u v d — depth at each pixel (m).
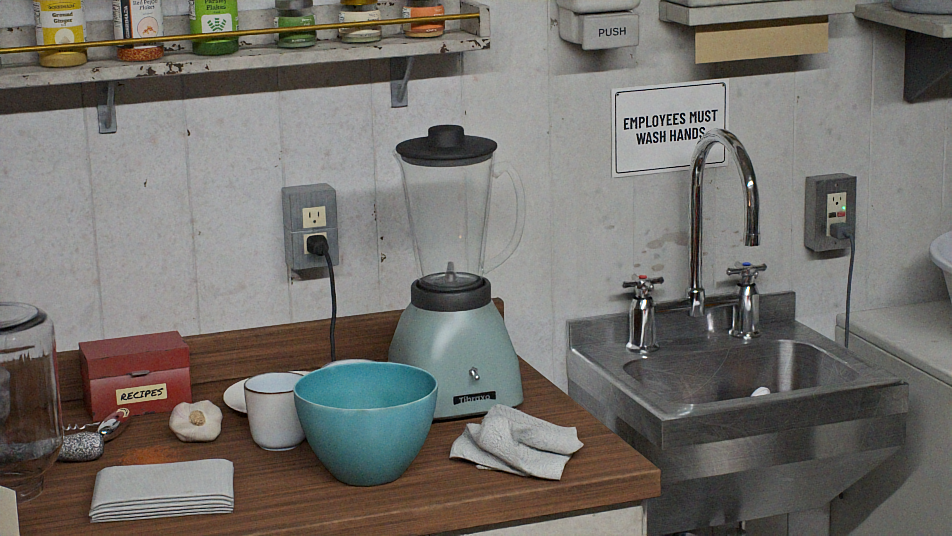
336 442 2.358
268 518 2.323
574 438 2.477
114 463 2.515
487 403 2.631
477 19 2.750
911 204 3.181
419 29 2.737
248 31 2.634
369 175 2.853
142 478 2.383
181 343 2.706
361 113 2.825
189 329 2.819
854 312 3.181
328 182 2.834
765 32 2.927
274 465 2.493
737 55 2.921
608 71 2.940
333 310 2.731
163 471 2.407
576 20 2.831
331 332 2.729
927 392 2.935
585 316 3.031
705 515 2.912
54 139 2.685
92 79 2.577
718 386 3.018
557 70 2.912
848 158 3.120
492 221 2.937
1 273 2.706
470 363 2.615
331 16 2.757
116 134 2.712
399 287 2.913
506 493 2.380
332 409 2.339
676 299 3.017
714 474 2.757
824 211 3.081
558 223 2.975
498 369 2.628
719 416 2.733
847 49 3.069
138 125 2.719
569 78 2.922
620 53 2.940
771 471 2.807
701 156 2.938
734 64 3.009
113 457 2.537
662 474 2.728
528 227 2.960
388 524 2.334
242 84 2.755
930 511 2.966
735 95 3.023
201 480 2.373
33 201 2.696
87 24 2.645
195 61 2.618
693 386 3.003
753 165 3.064
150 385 2.686
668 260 3.055
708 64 2.994
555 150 2.943
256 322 2.851
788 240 3.120
